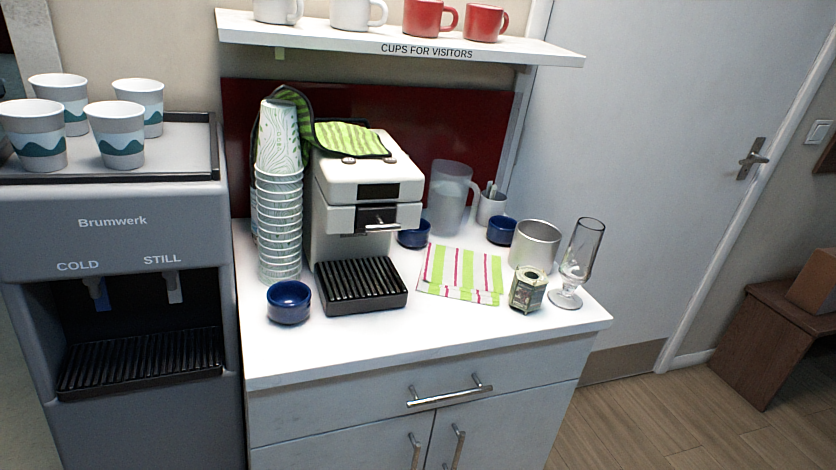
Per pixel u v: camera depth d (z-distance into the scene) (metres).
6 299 0.720
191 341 0.938
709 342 2.212
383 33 0.913
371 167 0.789
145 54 0.904
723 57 1.394
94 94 0.908
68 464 0.903
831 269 1.845
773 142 1.657
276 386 0.753
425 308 0.921
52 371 0.822
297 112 0.806
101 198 0.689
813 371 2.342
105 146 0.715
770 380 2.011
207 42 0.927
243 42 0.768
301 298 0.867
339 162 0.789
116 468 0.948
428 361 0.878
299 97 0.771
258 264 0.972
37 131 0.669
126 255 0.742
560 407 1.118
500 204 1.203
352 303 0.859
